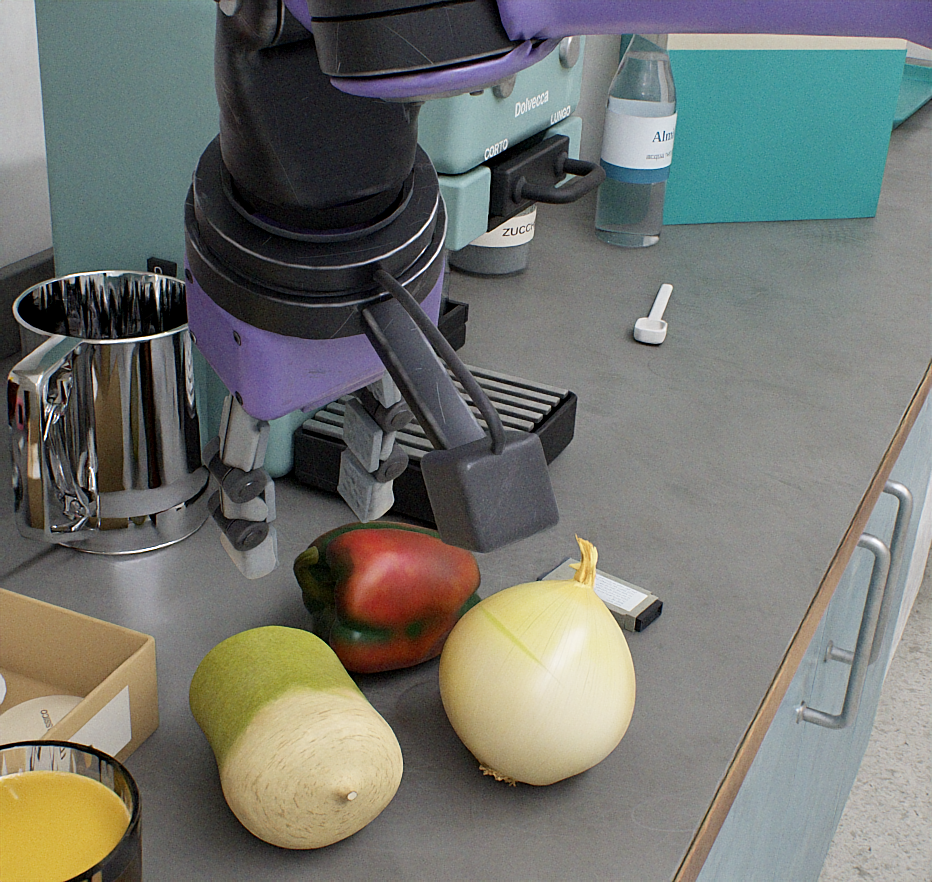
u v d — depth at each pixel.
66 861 0.450
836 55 1.354
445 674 0.633
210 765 0.650
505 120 0.763
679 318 1.171
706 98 1.337
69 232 0.862
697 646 0.756
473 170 0.755
